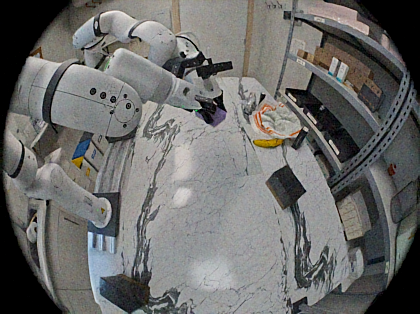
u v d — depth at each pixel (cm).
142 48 116.7
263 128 63.7
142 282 27.2
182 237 37.8
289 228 38.2
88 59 24.6
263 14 99.1
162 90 22.5
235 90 89.3
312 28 55.3
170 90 24.6
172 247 35.7
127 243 34.7
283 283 27.1
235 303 24.6
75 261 36.1
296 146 56.0
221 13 99.2
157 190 47.0
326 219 37.9
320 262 28.6
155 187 47.7
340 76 39.4
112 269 27.4
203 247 36.2
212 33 123.6
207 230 39.4
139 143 60.7
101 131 12.2
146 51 122.4
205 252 35.2
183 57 24.7
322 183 47.2
